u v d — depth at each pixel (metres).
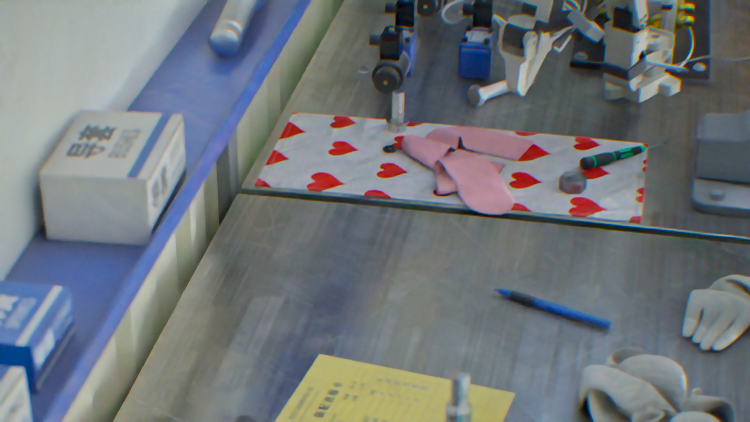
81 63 1.351
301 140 2.086
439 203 1.934
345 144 2.071
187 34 1.627
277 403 1.609
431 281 1.787
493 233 1.870
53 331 1.126
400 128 2.087
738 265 1.792
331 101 2.183
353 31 2.383
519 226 1.881
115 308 1.171
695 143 1.945
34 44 1.242
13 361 1.100
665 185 1.953
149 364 1.676
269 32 1.622
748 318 1.671
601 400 1.561
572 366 1.640
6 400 1.011
